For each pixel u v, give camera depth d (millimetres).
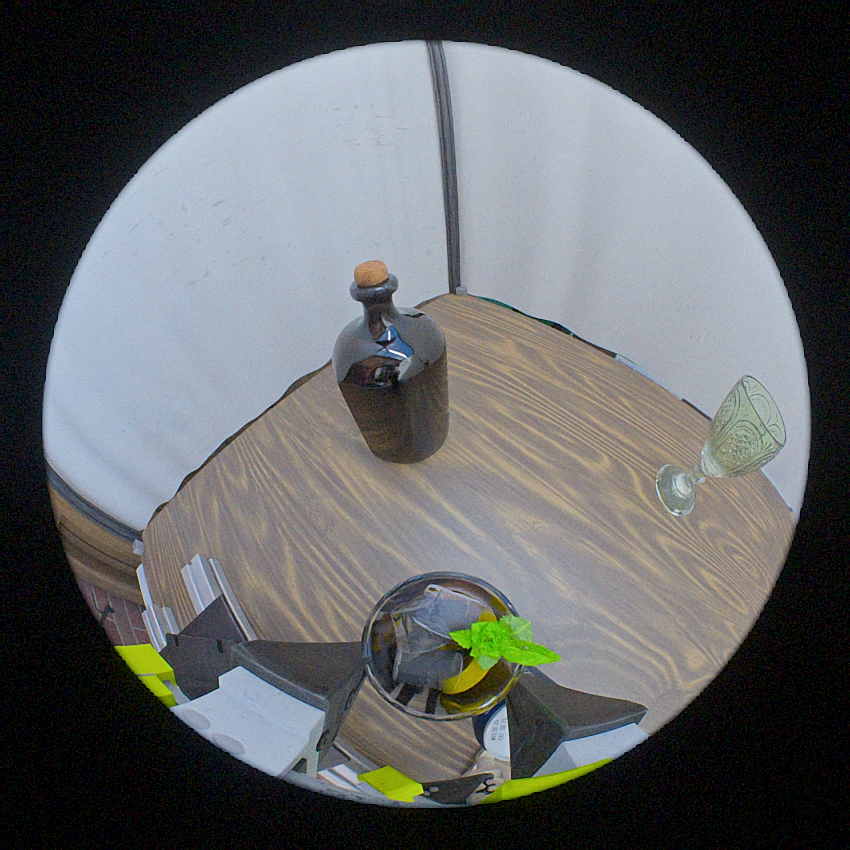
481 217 396
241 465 326
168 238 151
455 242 452
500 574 224
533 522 251
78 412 125
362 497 287
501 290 497
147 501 268
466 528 256
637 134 112
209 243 199
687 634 132
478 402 355
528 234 364
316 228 289
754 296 130
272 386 379
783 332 100
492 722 76
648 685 112
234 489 303
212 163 131
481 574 227
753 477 209
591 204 259
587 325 402
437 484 289
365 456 320
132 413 209
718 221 116
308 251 310
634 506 241
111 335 146
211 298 236
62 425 102
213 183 153
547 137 208
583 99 115
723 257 145
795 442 118
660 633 148
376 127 224
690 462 257
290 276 305
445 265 504
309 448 334
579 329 422
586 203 264
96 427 159
